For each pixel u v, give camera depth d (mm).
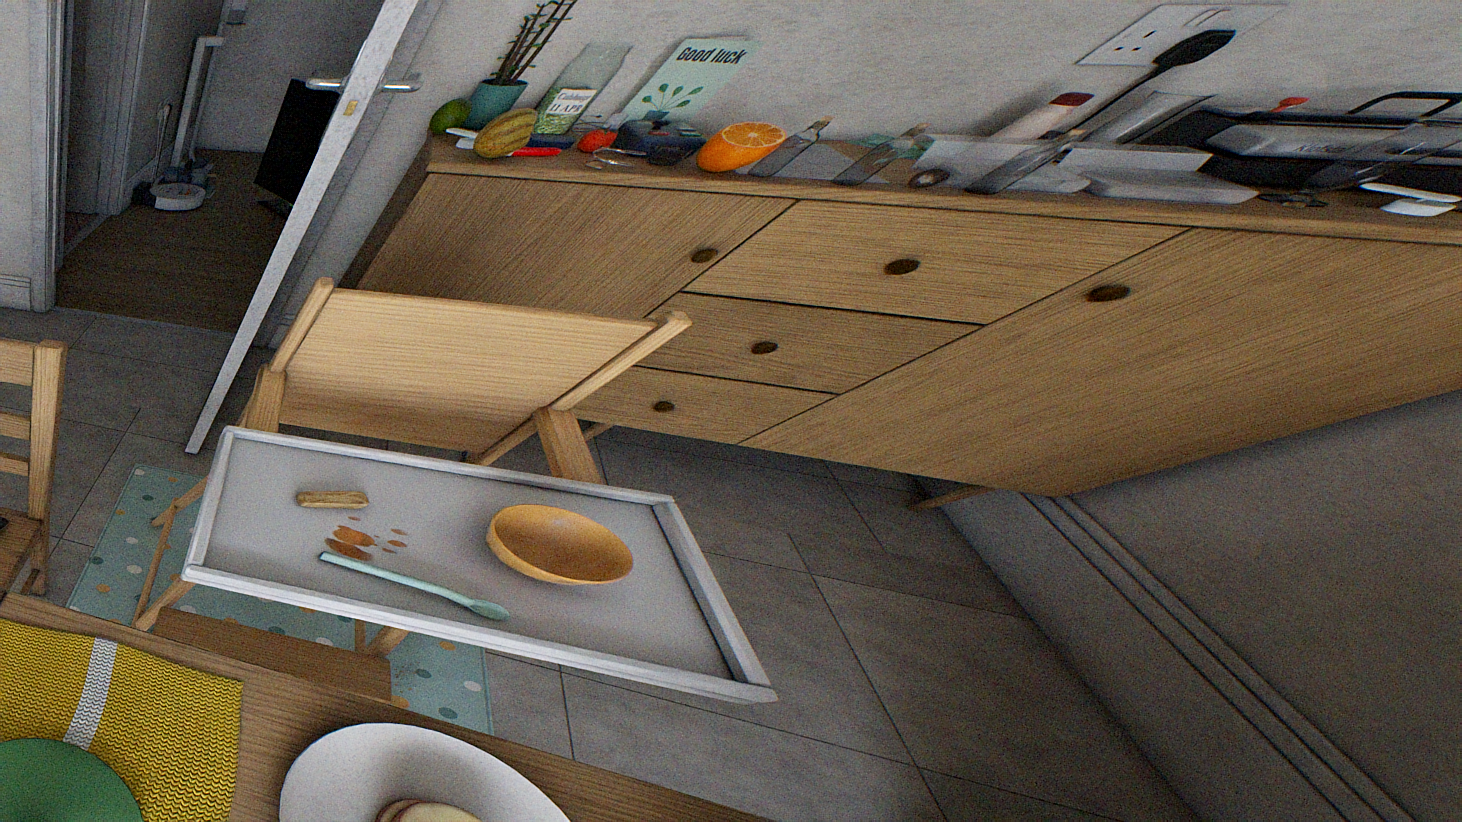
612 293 1157
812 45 1011
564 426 626
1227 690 949
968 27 940
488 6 1105
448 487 549
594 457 1565
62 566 1348
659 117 1104
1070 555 1172
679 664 415
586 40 1100
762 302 1082
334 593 466
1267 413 971
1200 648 989
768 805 953
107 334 2106
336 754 379
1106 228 847
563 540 481
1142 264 867
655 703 1079
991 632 1164
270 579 478
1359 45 838
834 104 1064
